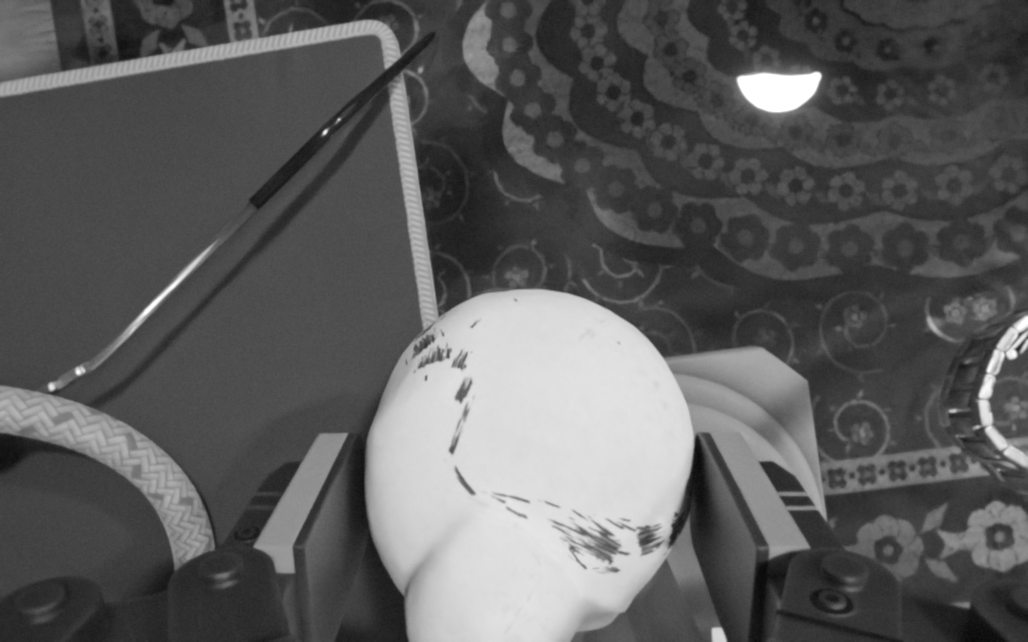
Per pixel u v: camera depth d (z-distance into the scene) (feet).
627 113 3.077
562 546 0.393
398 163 0.648
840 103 3.022
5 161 0.670
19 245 0.673
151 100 0.660
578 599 0.399
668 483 0.408
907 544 3.070
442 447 0.395
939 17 2.986
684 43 3.052
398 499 0.400
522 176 3.114
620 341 0.416
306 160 0.571
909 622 0.297
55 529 0.680
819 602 0.283
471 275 3.142
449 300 3.152
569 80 3.087
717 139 3.058
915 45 2.996
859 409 3.062
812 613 0.278
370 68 0.647
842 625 0.271
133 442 0.578
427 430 0.396
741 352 2.918
